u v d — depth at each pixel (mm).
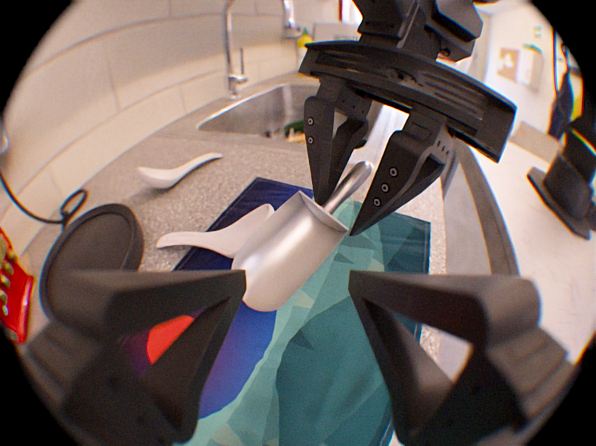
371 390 126
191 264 204
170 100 486
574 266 140
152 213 258
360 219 142
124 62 312
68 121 248
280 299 151
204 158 322
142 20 285
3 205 132
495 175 280
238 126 611
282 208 165
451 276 52
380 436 100
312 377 136
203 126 491
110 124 352
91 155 332
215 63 572
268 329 163
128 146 421
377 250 216
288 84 745
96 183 326
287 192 280
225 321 78
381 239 225
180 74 477
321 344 154
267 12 656
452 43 90
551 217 210
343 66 160
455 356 653
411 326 159
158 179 260
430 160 131
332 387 130
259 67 778
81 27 156
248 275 162
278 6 690
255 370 139
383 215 146
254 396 125
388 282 64
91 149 327
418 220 244
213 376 133
